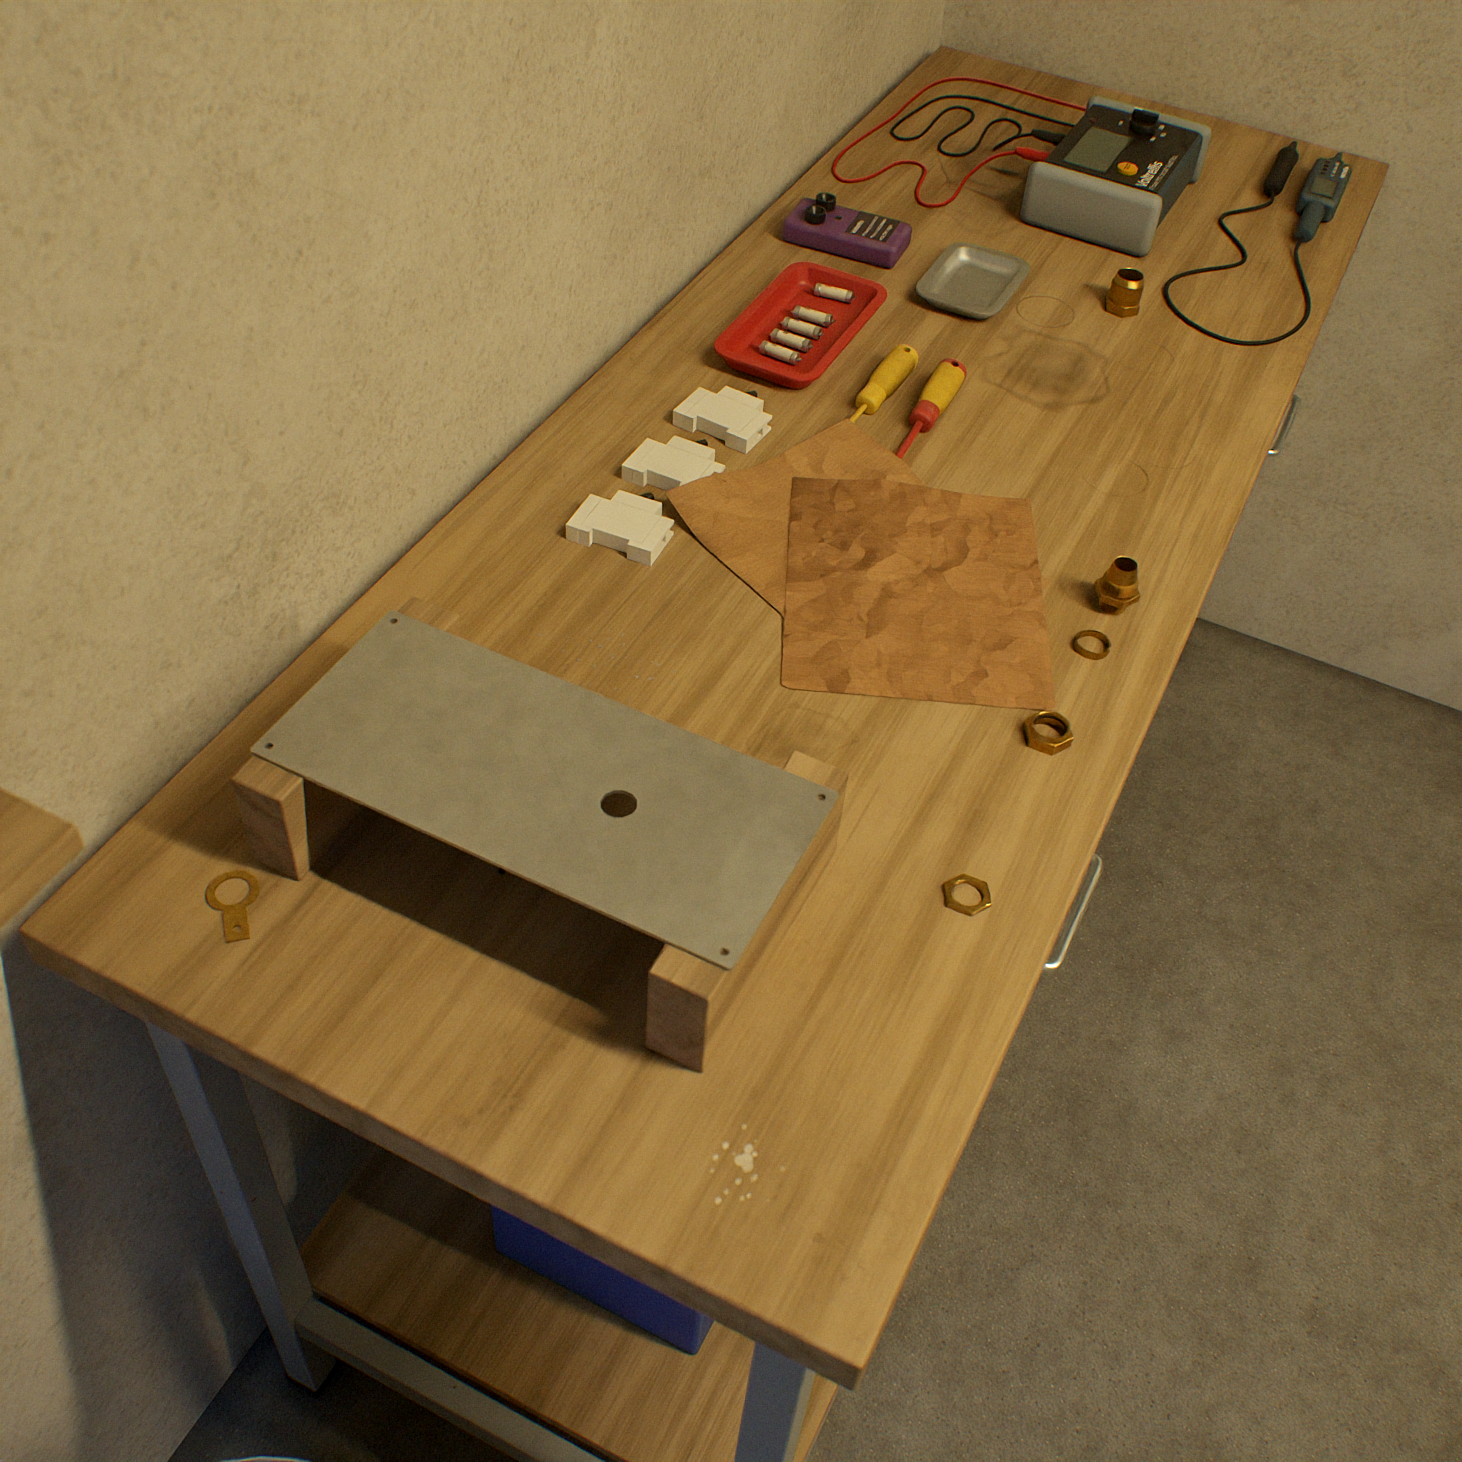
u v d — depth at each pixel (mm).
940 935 1118
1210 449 1558
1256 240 1869
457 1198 1656
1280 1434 1744
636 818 1056
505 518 1415
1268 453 1779
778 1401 1096
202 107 975
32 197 879
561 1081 1017
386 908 1105
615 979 1075
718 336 1647
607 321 1616
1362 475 2403
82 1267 1354
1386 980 2196
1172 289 1774
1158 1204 1935
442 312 1321
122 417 1014
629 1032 1046
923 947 1109
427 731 1100
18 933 1109
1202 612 2708
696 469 1454
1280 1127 2021
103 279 953
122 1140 1339
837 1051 1045
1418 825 2407
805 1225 957
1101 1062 2075
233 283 1064
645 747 1102
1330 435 2385
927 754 1241
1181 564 1428
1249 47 2078
